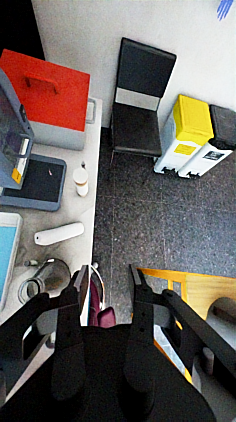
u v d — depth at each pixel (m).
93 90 1.254
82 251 0.463
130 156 1.701
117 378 0.056
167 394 0.052
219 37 0.947
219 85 1.203
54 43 0.987
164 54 0.959
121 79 1.053
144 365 0.052
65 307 0.081
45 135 0.480
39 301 0.091
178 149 1.343
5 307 0.382
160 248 1.488
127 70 1.013
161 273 0.789
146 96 1.292
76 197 0.504
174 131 1.274
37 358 0.370
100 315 0.508
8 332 0.071
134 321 0.074
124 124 1.167
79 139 0.494
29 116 0.421
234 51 1.009
